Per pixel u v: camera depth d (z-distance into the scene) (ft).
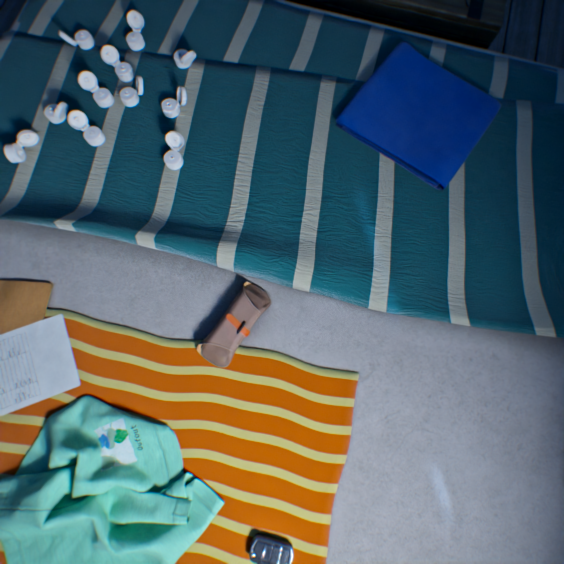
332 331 2.374
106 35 2.892
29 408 2.203
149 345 2.311
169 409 2.223
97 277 2.422
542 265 2.509
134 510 2.023
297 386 2.275
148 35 2.903
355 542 2.081
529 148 2.735
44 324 2.313
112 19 2.932
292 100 2.782
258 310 2.294
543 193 2.647
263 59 2.876
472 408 2.280
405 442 2.221
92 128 2.600
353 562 2.056
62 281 2.409
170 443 2.145
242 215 2.536
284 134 2.708
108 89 2.762
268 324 2.373
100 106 2.720
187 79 2.802
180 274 2.441
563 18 5.437
